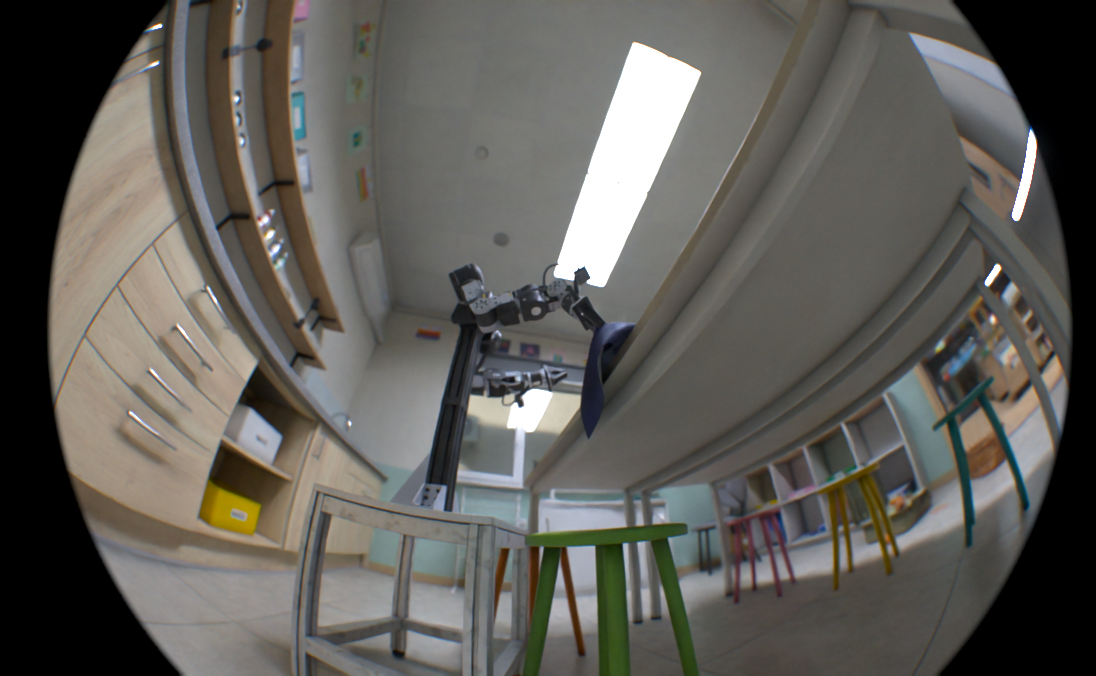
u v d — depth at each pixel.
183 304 0.339
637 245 2.887
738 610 0.737
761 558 1.807
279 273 1.240
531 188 2.425
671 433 0.773
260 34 0.367
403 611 0.515
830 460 1.785
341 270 1.999
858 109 0.155
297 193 1.065
